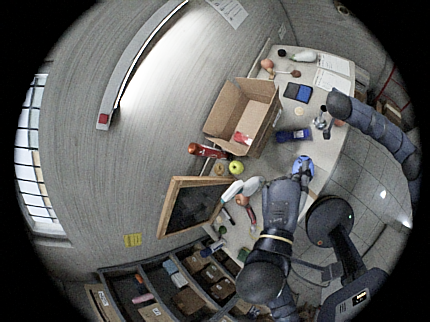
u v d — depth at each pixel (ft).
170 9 0.432
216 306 1.988
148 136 1.390
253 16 1.022
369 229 1.465
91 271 1.131
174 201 1.356
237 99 1.904
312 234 2.587
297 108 1.535
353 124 0.469
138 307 1.406
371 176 1.817
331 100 0.523
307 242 3.186
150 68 0.929
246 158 2.107
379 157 1.547
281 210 0.540
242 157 2.159
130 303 1.382
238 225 2.086
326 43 1.350
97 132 0.868
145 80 0.980
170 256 3.449
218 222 2.375
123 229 1.699
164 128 1.498
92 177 0.998
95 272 1.252
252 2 0.727
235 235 2.100
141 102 1.099
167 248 3.277
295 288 2.787
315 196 1.324
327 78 1.107
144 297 1.531
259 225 1.831
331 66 0.985
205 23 0.859
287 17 1.266
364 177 2.049
